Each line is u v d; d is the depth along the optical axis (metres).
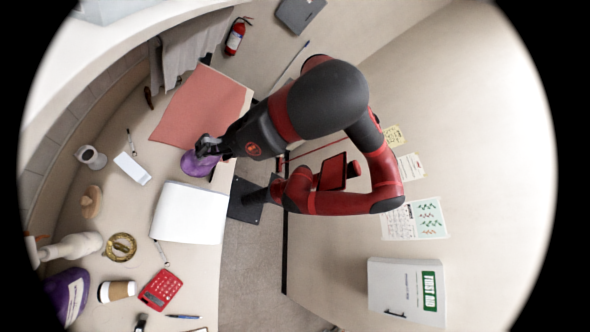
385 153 0.342
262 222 1.575
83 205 0.179
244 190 1.535
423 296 0.409
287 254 1.550
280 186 0.867
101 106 0.238
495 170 0.340
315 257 1.215
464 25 0.397
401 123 0.870
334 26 1.004
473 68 0.418
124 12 0.053
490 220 0.325
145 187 0.355
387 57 1.036
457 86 0.524
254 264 1.327
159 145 0.419
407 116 0.835
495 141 0.346
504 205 0.281
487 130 0.383
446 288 0.393
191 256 0.392
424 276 0.447
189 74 0.574
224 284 1.052
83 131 0.197
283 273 1.494
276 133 0.160
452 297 0.350
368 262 0.717
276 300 1.319
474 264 0.329
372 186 0.384
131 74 0.314
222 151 0.232
